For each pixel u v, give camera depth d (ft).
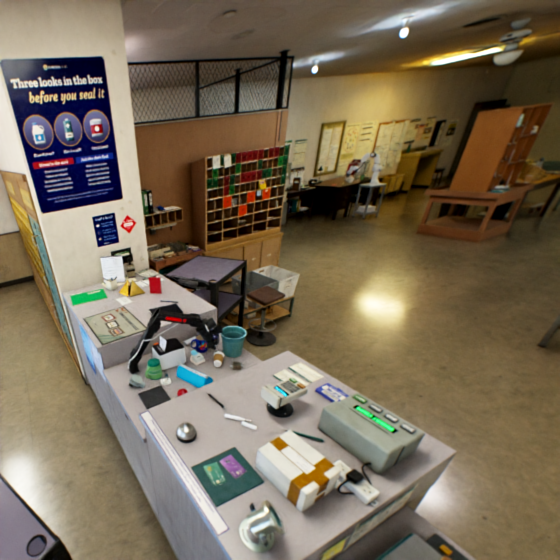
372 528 3.521
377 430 3.499
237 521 3.215
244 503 3.364
